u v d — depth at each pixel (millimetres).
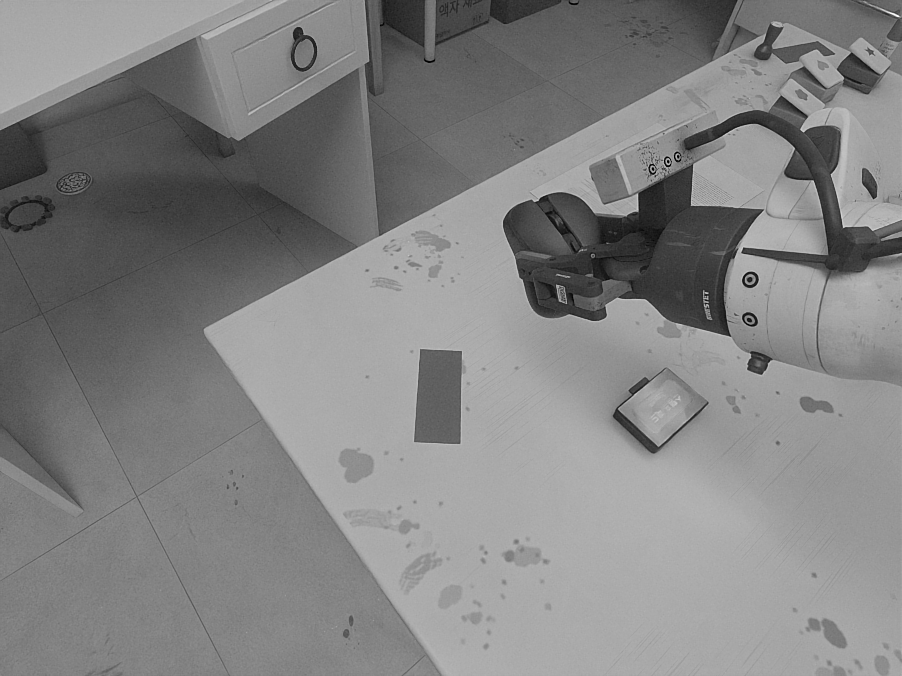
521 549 545
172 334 1397
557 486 583
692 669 493
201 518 1143
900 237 230
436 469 589
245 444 1238
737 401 649
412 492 574
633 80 2128
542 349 681
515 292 731
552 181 858
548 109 2001
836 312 255
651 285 344
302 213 1657
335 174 1415
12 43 749
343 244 1592
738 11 2068
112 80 1872
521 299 724
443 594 520
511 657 493
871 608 526
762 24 2023
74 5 812
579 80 2115
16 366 1330
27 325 1398
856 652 505
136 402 1287
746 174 885
